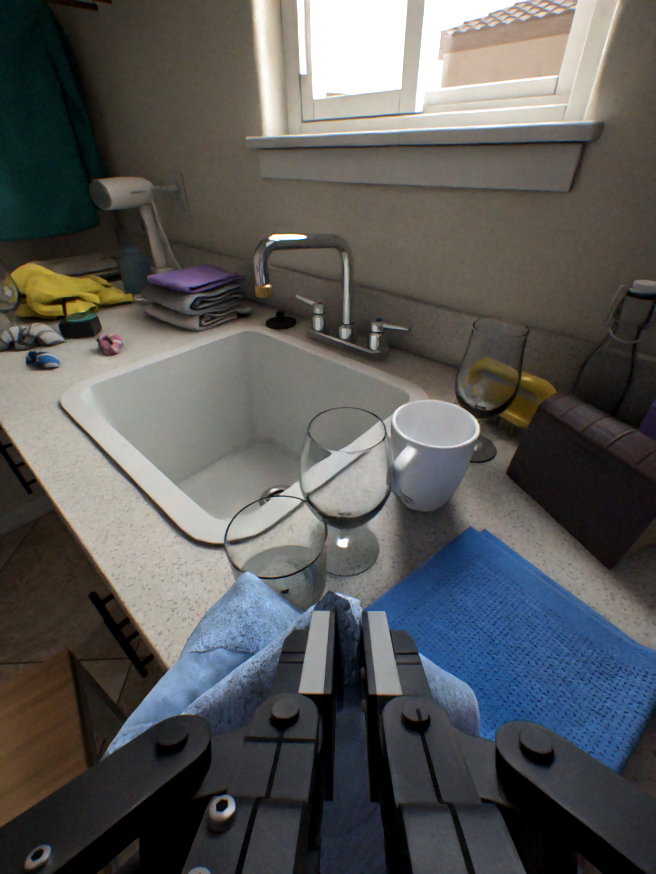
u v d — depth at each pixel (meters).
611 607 0.345
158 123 1.031
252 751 0.063
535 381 0.507
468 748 0.069
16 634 1.250
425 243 0.675
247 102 0.803
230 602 0.251
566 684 0.286
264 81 0.766
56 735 0.368
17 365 0.760
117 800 0.055
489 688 0.285
